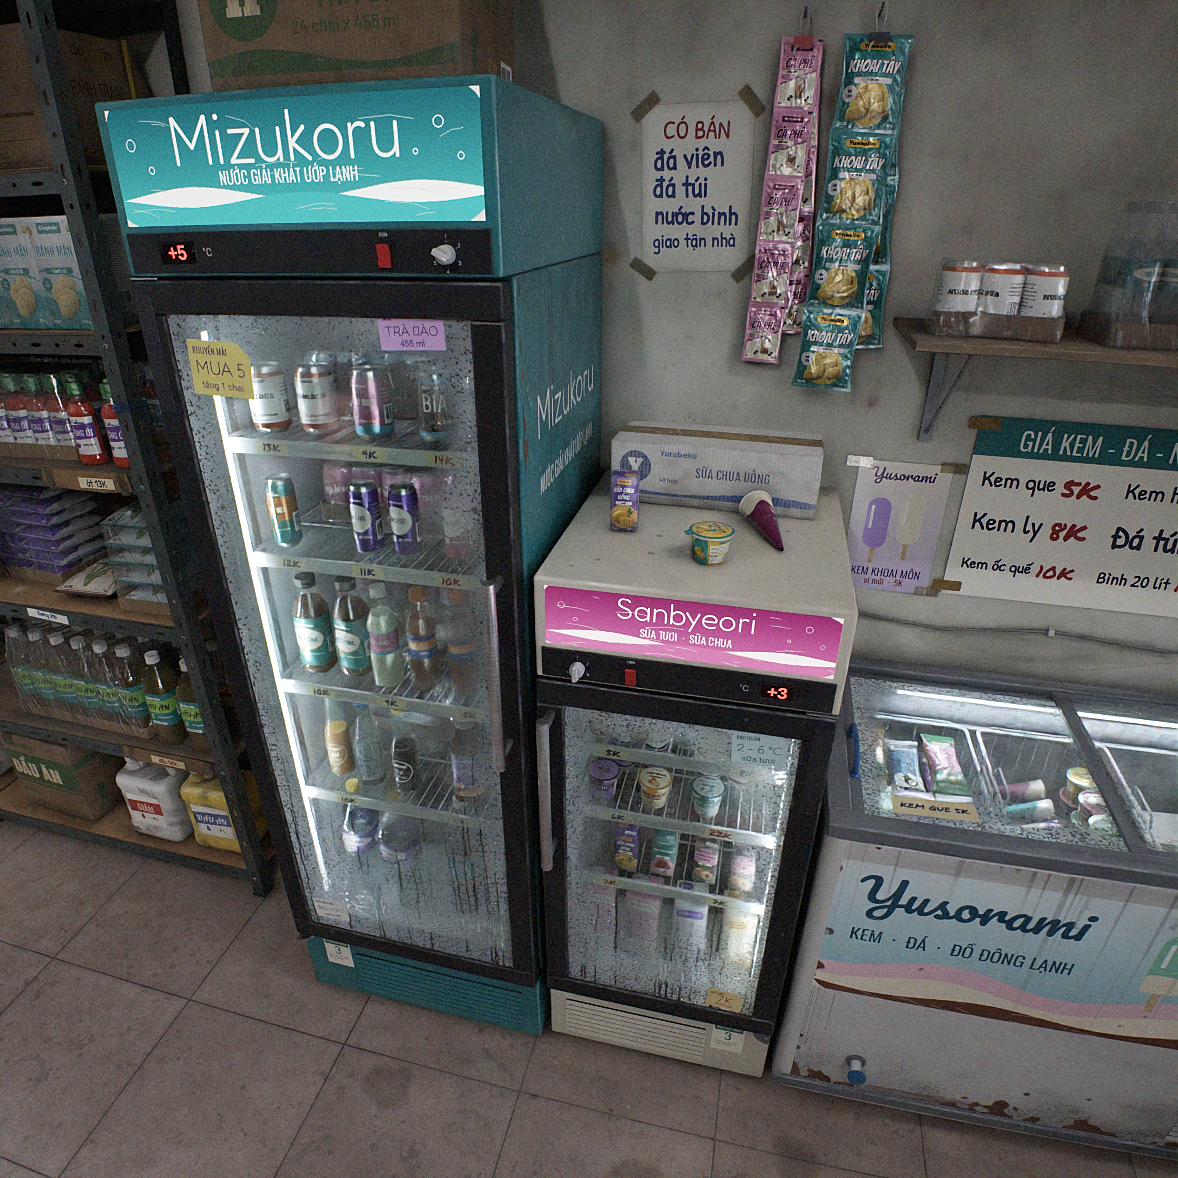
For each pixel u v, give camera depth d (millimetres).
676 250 1493
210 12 1075
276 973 1974
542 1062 1769
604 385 1653
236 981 1950
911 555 1655
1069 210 1303
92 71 1402
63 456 1704
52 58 1253
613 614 1201
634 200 1471
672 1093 1703
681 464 1434
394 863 1747
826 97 1317
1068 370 1418
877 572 1691
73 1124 1615
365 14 1040
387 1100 1686
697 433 1485
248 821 2081
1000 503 1557
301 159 976
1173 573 1531
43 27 1227
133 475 1605
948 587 1664
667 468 1445
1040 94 1238
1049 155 1274
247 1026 1839
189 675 1844
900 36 1219
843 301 1397
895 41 1222
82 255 1396
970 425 1502
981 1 1200
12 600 1898
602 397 1666
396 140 938
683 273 1511
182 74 1542
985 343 1187
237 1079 1721
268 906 2167
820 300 1406
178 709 2016
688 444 1421
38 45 1234
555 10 1354
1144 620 1594
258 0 1055
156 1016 1855
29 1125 1607
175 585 1719
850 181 1308
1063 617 1635
